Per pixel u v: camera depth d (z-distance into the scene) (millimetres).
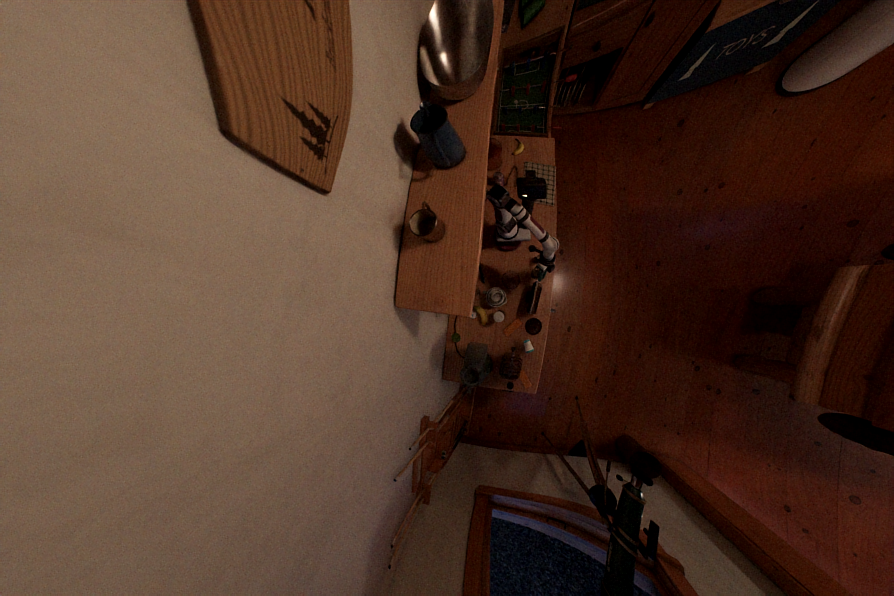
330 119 346
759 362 1677
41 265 180
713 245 1797
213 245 239
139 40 211
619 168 1951
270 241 307
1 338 176
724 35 1559
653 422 1960
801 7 1519
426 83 702
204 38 231
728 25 1525
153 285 210
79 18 193
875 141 1655
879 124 1653
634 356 2002
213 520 289
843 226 1677
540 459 2052
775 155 1728
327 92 335
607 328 2077
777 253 1729
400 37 539
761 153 1741
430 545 1136
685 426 1899
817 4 1520
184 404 238
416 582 1005
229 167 246
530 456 2116
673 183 1847
